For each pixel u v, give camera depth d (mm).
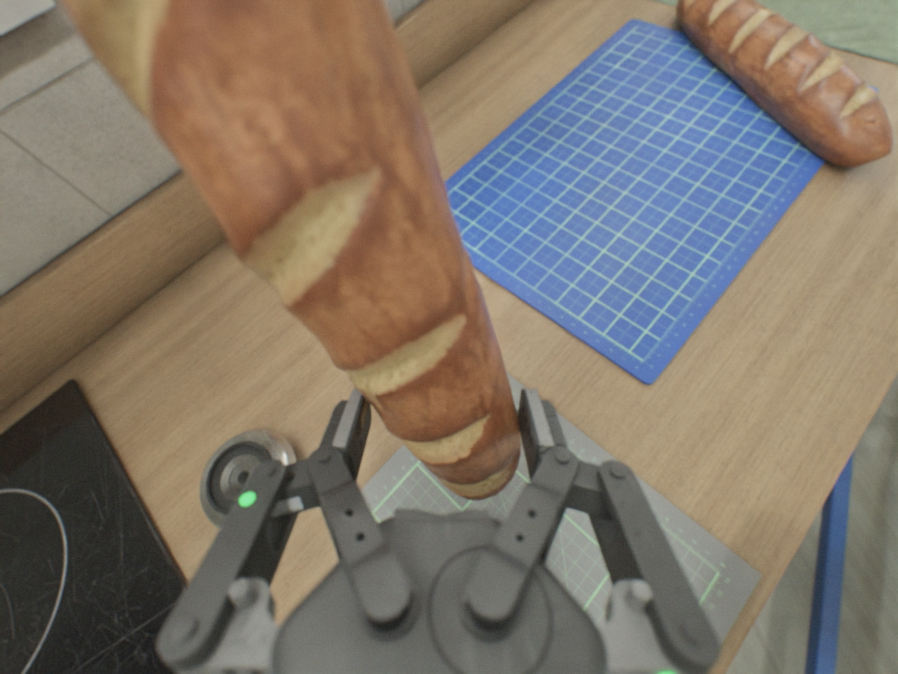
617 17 533
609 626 99
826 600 763
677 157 405
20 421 368
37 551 311
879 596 909
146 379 377
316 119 77
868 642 877
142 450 344
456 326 122
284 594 280
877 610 899
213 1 64
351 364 129
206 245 433
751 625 238
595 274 357
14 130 287
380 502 296
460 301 117
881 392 285
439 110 496
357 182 86
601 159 419
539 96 482
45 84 285
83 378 387
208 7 64
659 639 95
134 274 396
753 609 241
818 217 356
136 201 371
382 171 87
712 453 282
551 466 135
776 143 396
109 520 314
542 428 152
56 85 289
